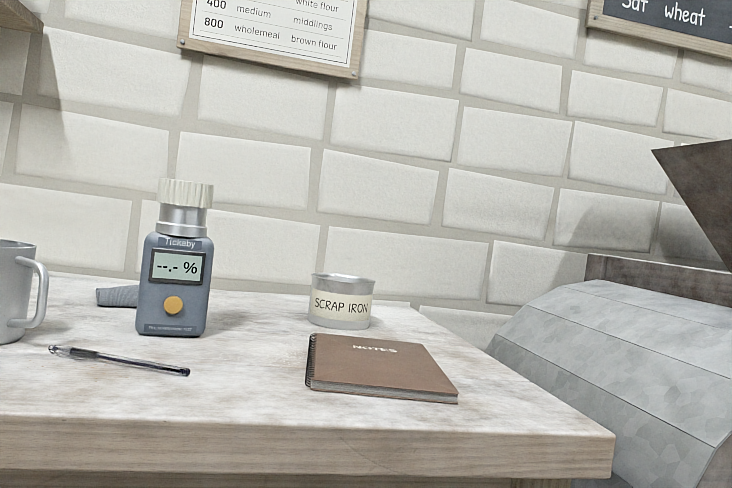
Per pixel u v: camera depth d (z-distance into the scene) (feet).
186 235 2.165
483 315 3.888
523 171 3.890
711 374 2.022
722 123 4.220
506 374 2.267
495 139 3.826
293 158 3.528
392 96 3.644
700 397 1.975
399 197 3.699
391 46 3.624
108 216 3.311
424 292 3.784
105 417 1.371
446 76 3.720
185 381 1.695
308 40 3.432
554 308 3.143
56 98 3.215
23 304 1.882
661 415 2.029
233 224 3.470
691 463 1.824
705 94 4.186
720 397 1.919
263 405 1.574
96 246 3.307
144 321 2.138
